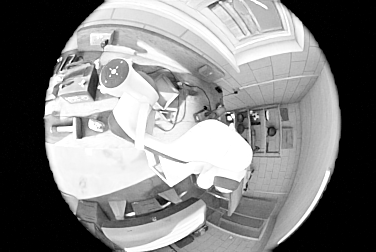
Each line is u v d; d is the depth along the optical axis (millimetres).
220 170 285
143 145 189
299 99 1027
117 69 121
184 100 674
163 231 479
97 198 503
